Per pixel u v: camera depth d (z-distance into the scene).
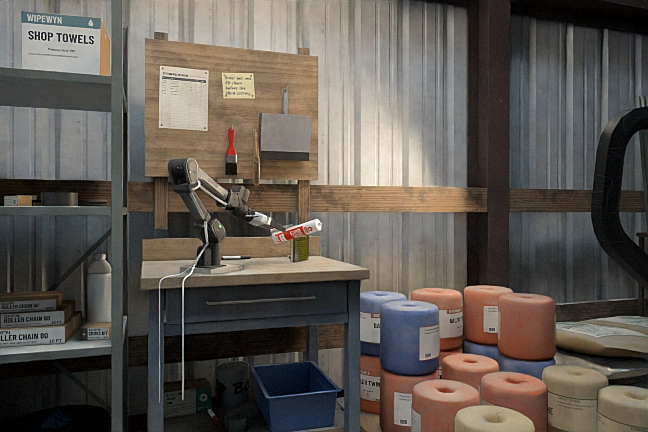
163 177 2.321
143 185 2.308
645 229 3.581
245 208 2.045
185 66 2.333
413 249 2.983
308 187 2.546
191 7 2.583
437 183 3.040
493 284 2.927
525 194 2.998
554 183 3.318
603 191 0.344
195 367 2.580
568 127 3.381
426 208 2.783
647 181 3.279
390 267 2.941
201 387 2.182
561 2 3.211
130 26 2.474
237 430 1.984
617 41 3.490
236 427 1.984
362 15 2.872
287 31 2.735
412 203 2.755
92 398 2.425
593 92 3.423
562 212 3.341
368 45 2.885
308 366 2.410
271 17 2.706
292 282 1.875
